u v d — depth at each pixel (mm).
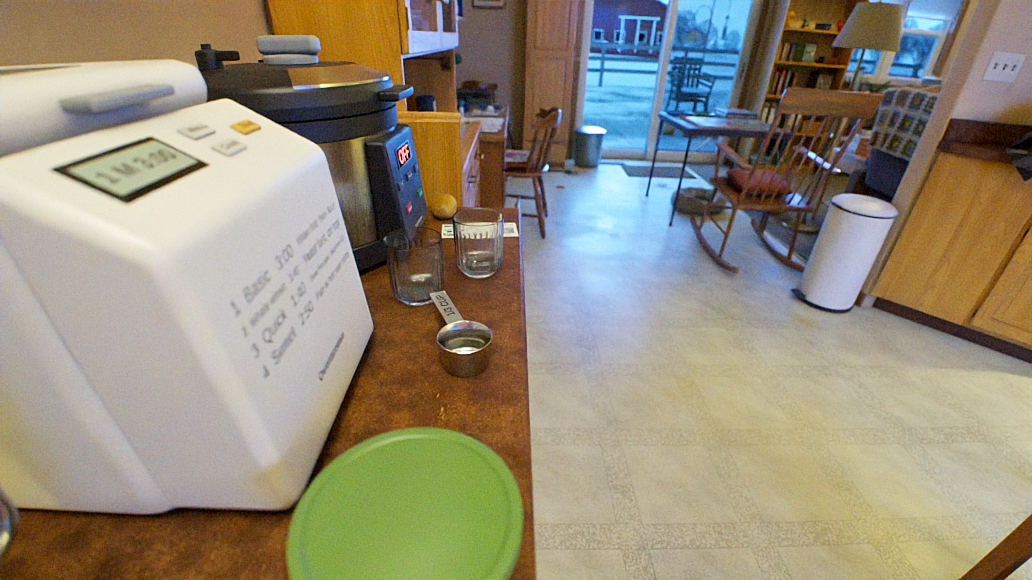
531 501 353
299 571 224
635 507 1349
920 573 1166
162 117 297
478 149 2274
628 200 3866
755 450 1544
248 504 313
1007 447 1551
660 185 4290
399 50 1073
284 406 308
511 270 689
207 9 830
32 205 193
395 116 649
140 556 299
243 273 271
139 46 675
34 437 268
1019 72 1755
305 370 342
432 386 462
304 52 584
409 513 256
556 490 1396
